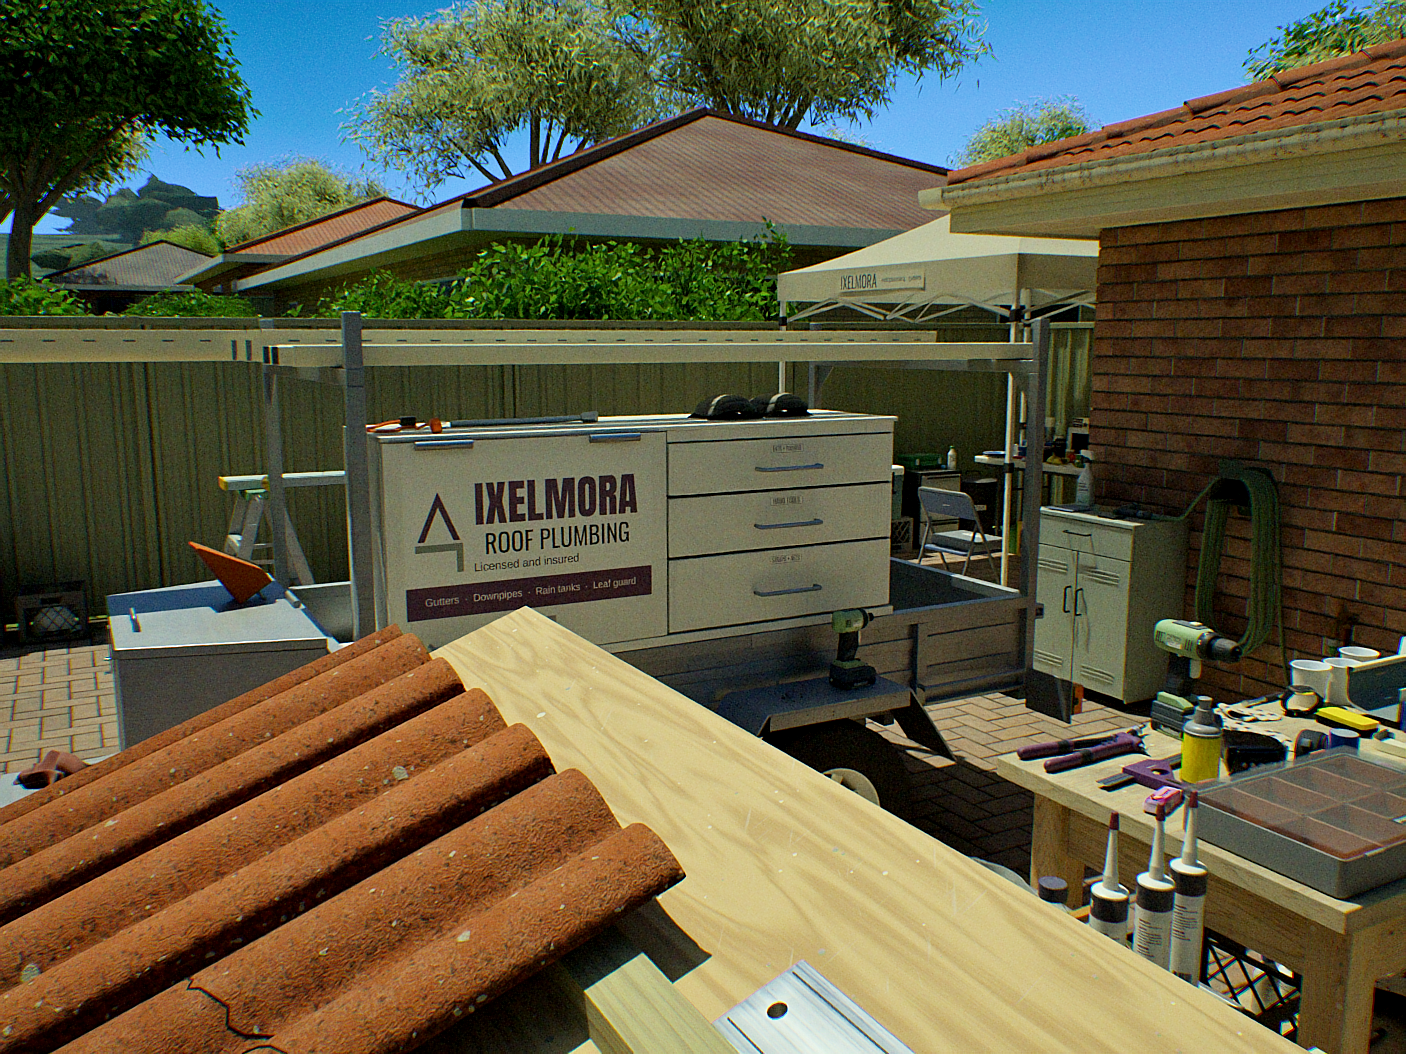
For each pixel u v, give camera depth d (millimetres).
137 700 2855
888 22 30442
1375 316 4500
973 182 5497
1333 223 4609
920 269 7091
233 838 912
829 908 710
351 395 2690
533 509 2944
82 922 865
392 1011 644
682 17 29724
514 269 9289
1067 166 4985
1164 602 5297
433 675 1095
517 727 924
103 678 5821
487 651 1289
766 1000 628
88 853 968
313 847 844
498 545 2913
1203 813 1848
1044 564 5616
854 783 3393
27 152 25448
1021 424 9810
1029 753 2211
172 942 793
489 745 909
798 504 3326
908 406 9694
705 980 685
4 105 23719
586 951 705
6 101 24033
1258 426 4970
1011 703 5411
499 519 2905
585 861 717
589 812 797
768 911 726
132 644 2859
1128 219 5382
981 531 6714
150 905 878
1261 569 4869
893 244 8132
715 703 3315
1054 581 5567
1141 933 1649
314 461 7495
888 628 3585
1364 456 4575
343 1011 651
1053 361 9733
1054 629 5592
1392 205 4401
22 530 6761
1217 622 5229
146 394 6977
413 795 873
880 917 689
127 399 6933
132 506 7029
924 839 744
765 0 30610
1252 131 4377
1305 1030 1753
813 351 3393
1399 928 1771
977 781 4457
